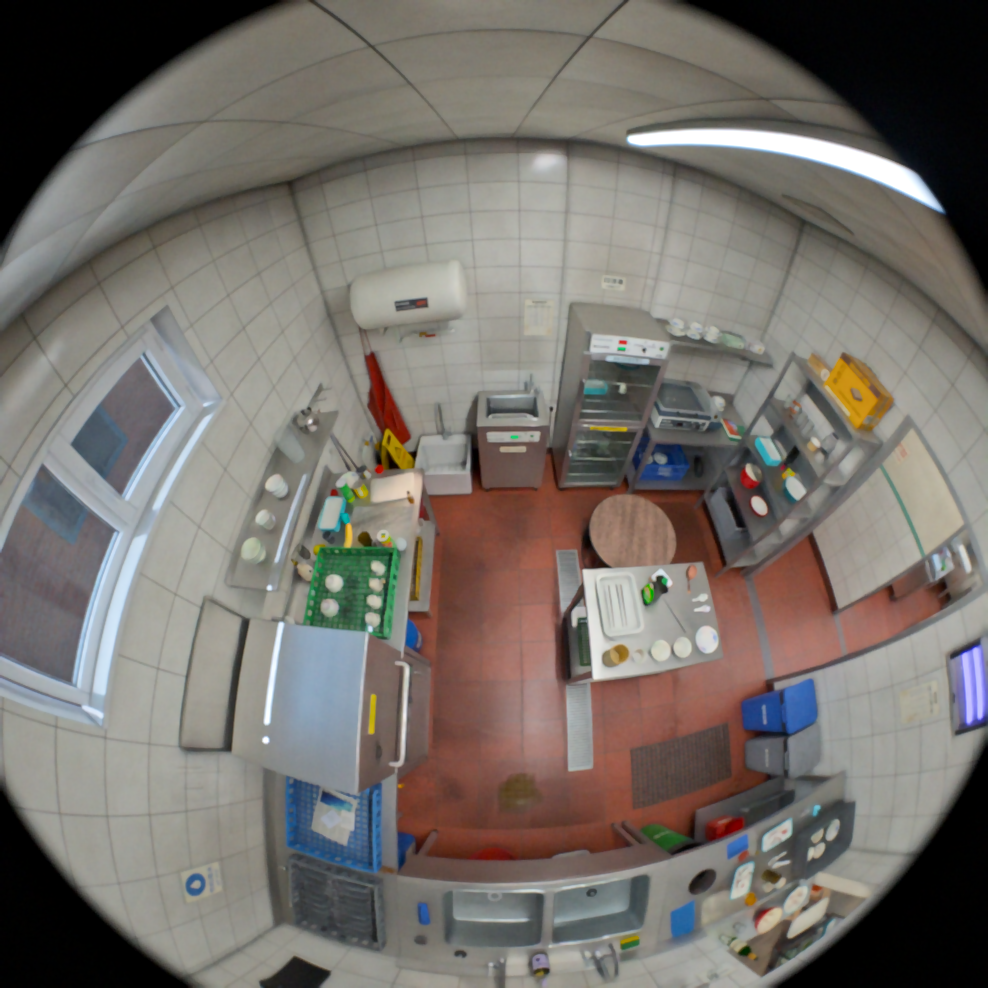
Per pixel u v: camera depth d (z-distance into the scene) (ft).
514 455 8.721
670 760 5.727
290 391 5.486
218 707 2.972
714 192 3.396
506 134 2.974
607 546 7.756
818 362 3.917
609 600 5.425
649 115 1.134
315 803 3.663
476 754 6.366
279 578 3.963
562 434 8.813
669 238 4.672
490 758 6.299
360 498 6.932
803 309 4.294
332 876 2.840
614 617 5.254
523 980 1.398
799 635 6.762
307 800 3.677
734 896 1.833
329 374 7.001
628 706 6.675
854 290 2.564
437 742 6.550
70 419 1.393
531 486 9.862
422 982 1.300
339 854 3.140
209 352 3.228
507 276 5.999
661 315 6.386
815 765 3.344
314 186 3.788
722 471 7.816
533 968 1.588
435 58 0.514
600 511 8.299
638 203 4.152
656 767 5.704
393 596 5.620
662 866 2.721
